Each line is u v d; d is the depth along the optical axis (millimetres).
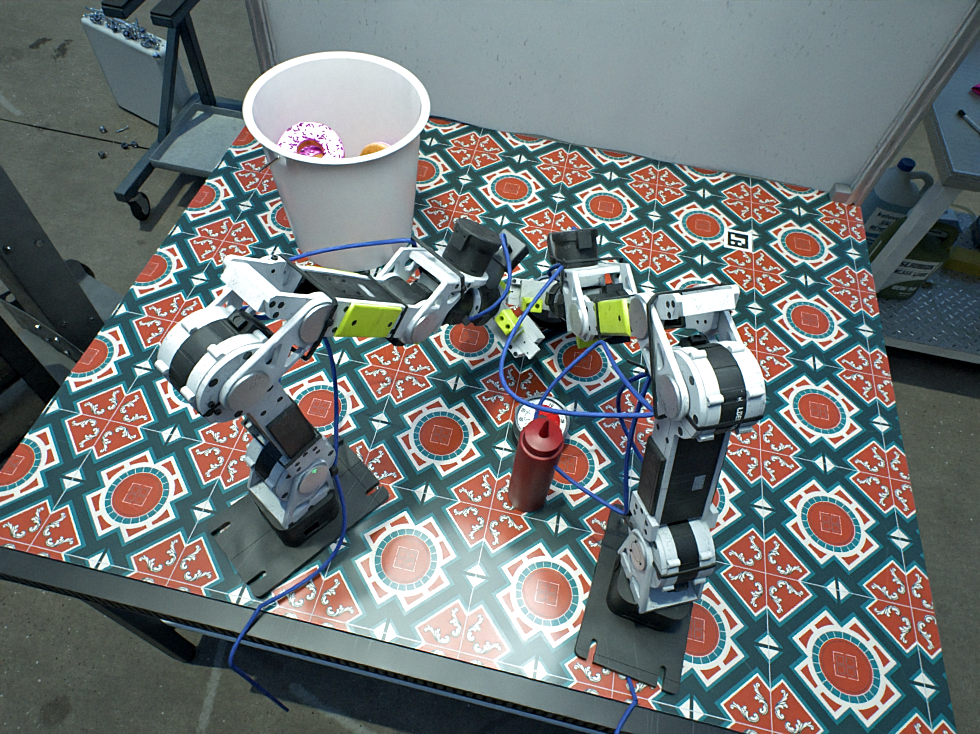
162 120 2339
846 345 1123
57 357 1876
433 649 808
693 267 1209
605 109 1321
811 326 1143
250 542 860
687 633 827
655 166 1371
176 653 1471
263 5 1286
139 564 846
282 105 1079
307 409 991
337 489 825
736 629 843
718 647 829
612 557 877
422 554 875
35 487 897
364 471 927
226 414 585
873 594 880
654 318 618
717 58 1191
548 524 909
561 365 1065
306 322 575
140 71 2466
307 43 1355
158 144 2374
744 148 1325
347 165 944
